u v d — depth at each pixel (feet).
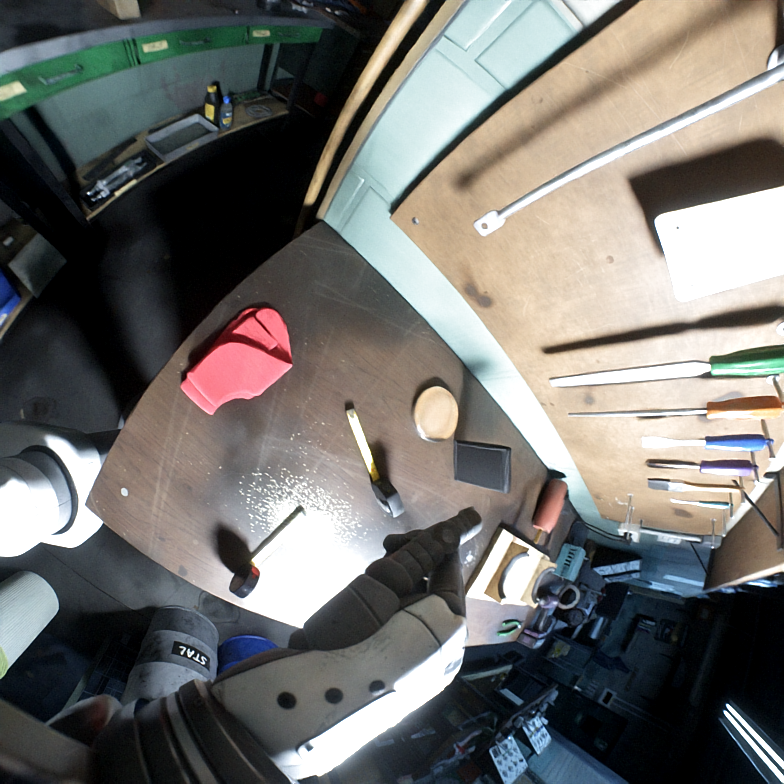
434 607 0.257
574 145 0.394
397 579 0.289
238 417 0.974
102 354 2.085
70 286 1.625
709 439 0.615
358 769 1.467
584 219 0.562
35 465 0.393
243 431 0.981
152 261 2.488
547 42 0.198
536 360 1.212
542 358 1.175
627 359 0.843
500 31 0.217
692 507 1.136
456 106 0.483
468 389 1.690
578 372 1.091
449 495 1.556
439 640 0.220
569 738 4.284
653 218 0.406
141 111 1.214
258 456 1.008
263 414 1.035
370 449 1.298
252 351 0.964
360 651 0.189
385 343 1.382
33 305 1.207
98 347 2.038
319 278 1.200
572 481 2.192
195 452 0.856
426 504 1.459
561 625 3.081
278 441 1.062
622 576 4.067
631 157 0.320
